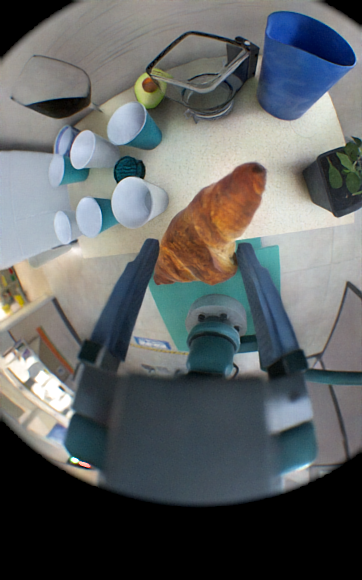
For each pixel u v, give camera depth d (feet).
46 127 0.717
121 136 0.709
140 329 4.875
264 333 0.212
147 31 0.297
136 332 4.992
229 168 0.825
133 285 0.277
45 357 4.062
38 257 3.106
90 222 0.885
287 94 0.425
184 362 5.006
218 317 1.017
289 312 3.582
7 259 0.626
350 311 2.146
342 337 2.235
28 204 0.861
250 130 0.737
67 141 0.862
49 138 0.882
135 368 6.161
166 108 0.779
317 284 3.229
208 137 0.796
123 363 6.302
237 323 1.020
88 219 0.873
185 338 1.366
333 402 1.500
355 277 2.920
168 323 1.347
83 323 5.973
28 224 0.867
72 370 5.269
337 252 2.918
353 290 2.127
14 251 0.705
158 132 0.765
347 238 2.770
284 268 3.314
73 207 1.125
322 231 2.902
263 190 0.261
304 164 0.722
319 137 0.645
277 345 0.180
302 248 3.108
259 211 0.855
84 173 0.949
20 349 3.087
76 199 1.095
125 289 0.262
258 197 0.270
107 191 1.011
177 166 0.876
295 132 0.678
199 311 1.050
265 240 3.246
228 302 1.055
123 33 0.261
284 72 0.302
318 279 3.192
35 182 0.916
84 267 4.661
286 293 3.461
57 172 0.830
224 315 0.988
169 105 0.770
